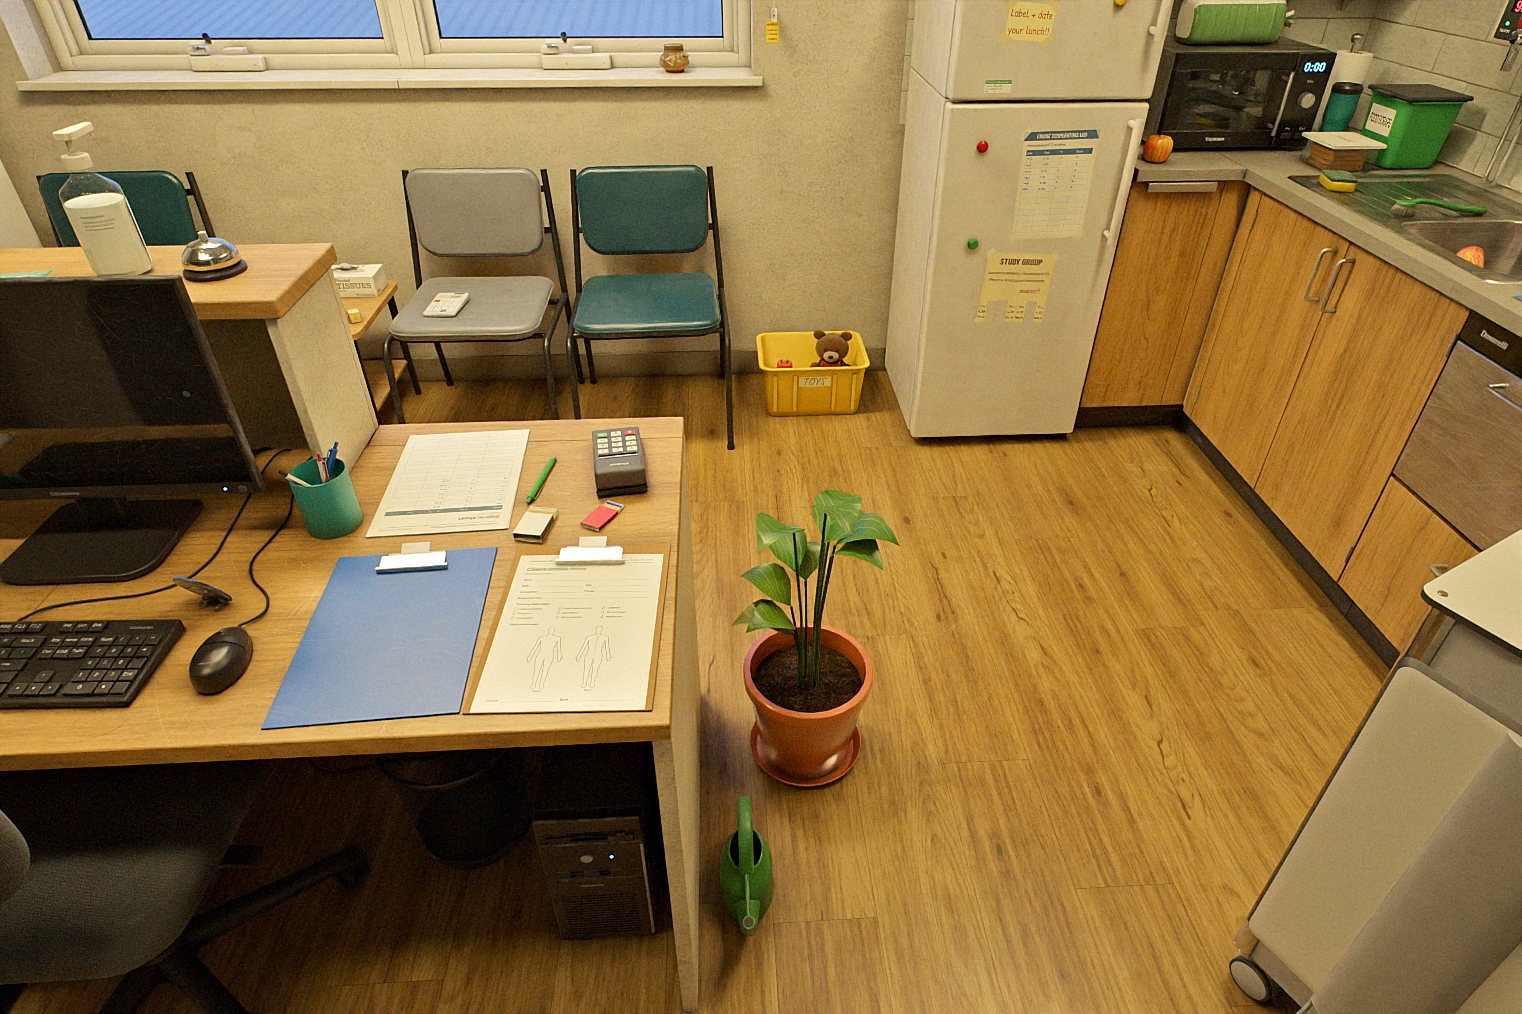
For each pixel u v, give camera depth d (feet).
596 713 3.458
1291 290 7.666
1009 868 5.549
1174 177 8.116
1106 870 5.541
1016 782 6.078
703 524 8.483
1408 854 3.458
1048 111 7.679
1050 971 5.027
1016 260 8.448
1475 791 3.125
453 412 10.230
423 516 4.500
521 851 5.629
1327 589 7.658
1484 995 3.349
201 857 3.922
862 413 10.259
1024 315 8.790
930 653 7.086
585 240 9.505
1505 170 7.666
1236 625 7.370
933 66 8.088
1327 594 7.660
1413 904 3.444
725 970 5.022
